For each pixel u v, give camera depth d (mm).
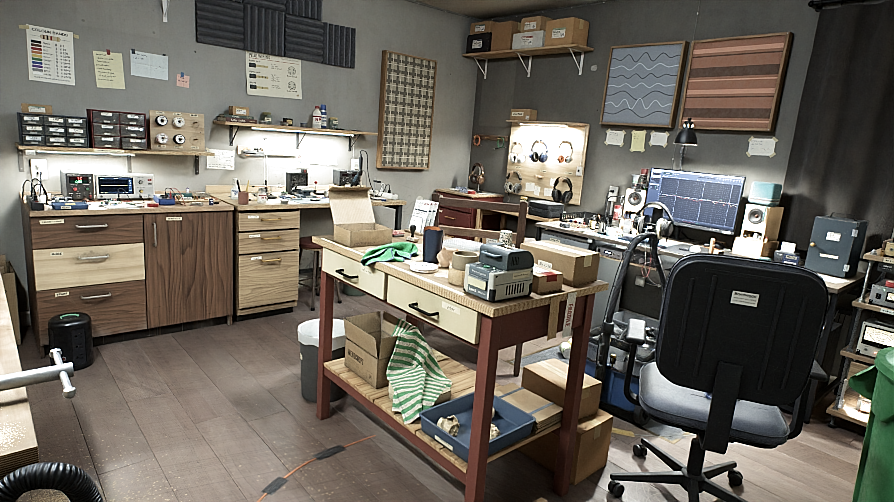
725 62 3472
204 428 2327
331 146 4362
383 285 1948
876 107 2924
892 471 1705
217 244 3318
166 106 3519
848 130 3040
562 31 4200
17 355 978
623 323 3856
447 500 1987
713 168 3637
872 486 1788
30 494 1874
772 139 3359
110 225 2921
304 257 4405
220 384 2719
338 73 4273
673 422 1843
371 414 2541
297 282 3736
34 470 687
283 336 3386
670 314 1706
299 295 4218
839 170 3080
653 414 1880
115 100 3330
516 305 1579
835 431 2742
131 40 3322
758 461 2411
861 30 2967
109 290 2982
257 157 3980
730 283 1617
